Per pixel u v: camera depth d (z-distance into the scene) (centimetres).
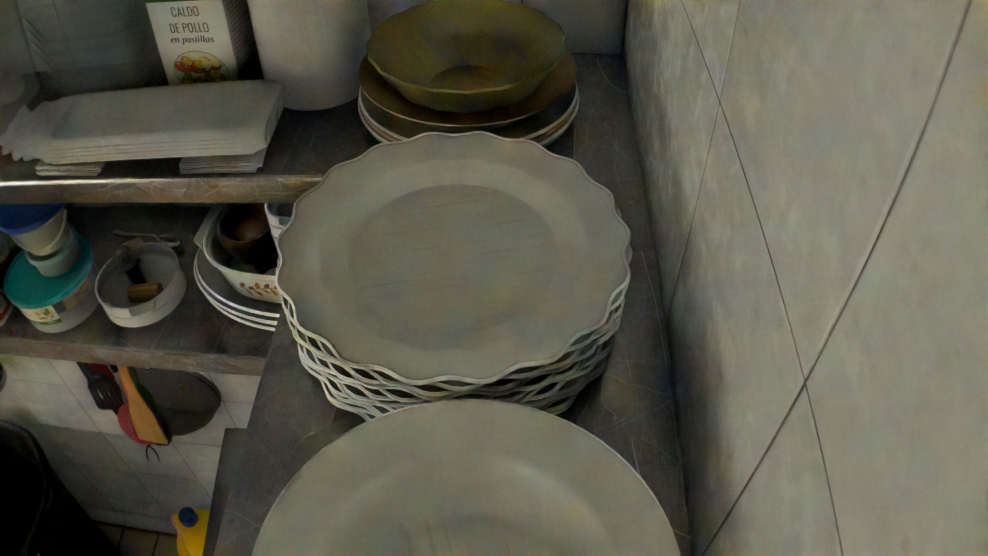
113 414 155.5
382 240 52.1
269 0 67.1
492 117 65.3
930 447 17.6
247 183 69.6
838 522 23.2
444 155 57.2
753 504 32.9
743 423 35.6
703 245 45.6
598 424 49.8
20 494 176.2
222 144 67.0
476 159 57.0
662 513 35.9
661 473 47.0
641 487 37.1
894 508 19.3
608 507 36.8
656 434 49.1
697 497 43.8
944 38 16.9
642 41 69.7
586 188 53.8
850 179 23.9
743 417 35.7
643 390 51.7
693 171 48.6
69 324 88.5
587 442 39.1
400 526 38.5
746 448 34.8
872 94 21.8
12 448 162.7
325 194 53.7
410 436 39.8
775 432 30.9
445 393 42.4
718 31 41.5
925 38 18.0
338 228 52.2
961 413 16.2
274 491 46.2
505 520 39.1
